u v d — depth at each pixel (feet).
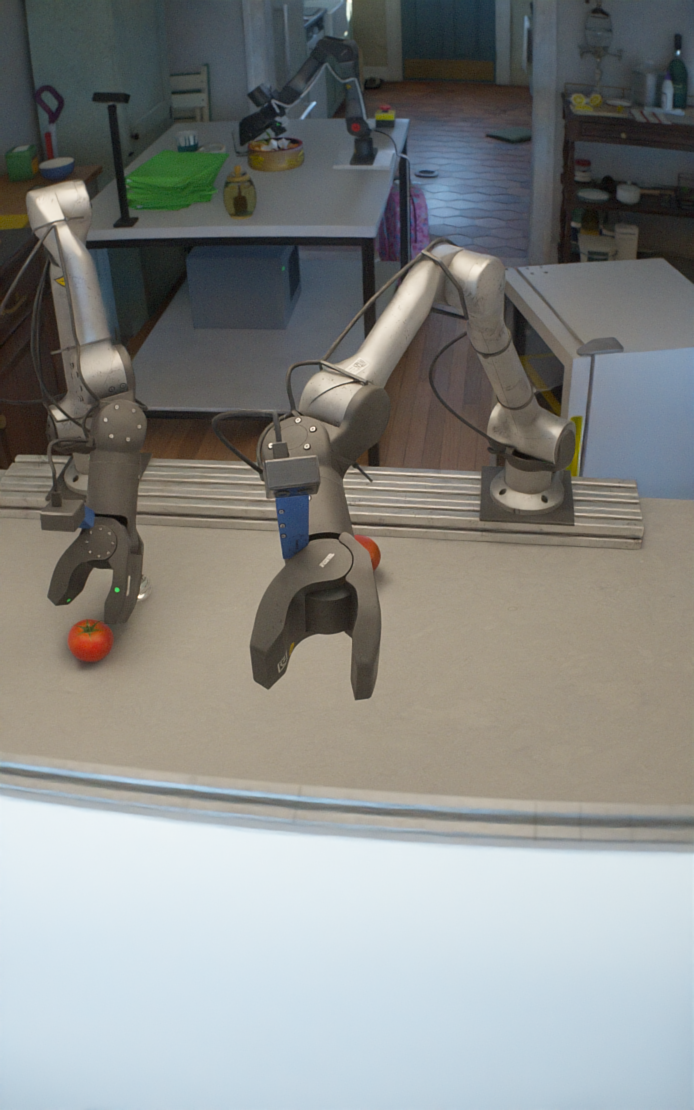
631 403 6.898
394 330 3.302
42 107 10.968
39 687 4.104
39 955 1.628
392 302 3.348
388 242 14.239
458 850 1.245
